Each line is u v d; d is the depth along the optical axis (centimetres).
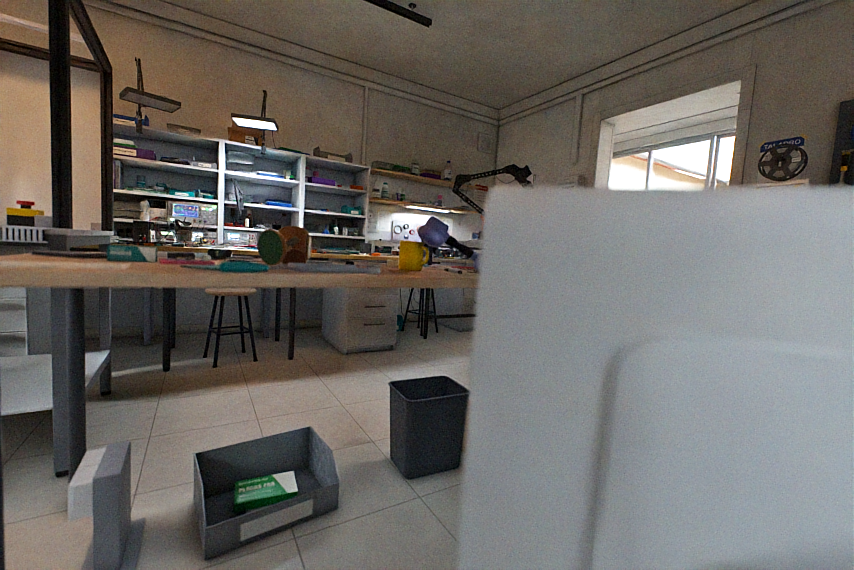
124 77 280.2
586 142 358.1
